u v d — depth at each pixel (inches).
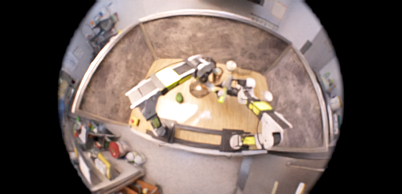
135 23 15.44
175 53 32.85
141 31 20.47
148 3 24.12
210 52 30.32
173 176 41.38
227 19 16.85
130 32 16.24
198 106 27.92
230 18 16.31
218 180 40.81
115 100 18.16
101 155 17.65
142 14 30.84
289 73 18.33
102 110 13.30
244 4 22.14
